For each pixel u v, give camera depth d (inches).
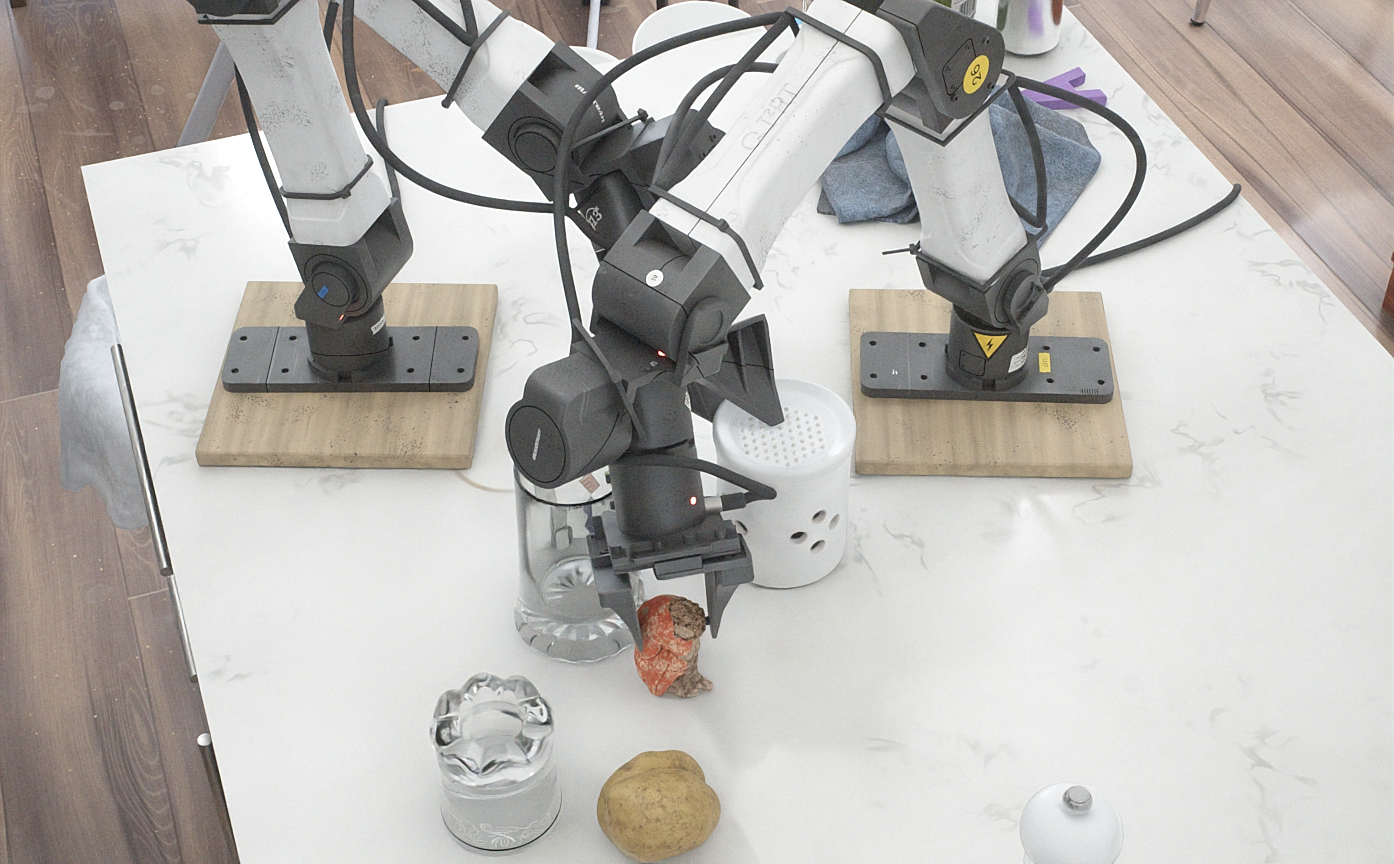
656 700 55.04
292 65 55.75
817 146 48.72
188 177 72.80
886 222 70.84
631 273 47.75
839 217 70.39
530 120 53.21
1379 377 64.82
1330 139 137.41
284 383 63.05
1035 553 59.10
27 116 139.39
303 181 58.39
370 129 50.56
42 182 133.73
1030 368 63.57
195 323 66.78
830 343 66.04
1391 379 64.75
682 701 55.01
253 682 55.50
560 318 66.98
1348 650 56.36
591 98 51.48
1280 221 130.63
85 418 85.17
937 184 55.12
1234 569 58.63
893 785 52.94
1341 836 51.76
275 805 52.46
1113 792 52.78
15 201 132.18
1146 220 70.93
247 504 60.57
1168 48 145.79
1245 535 59.64
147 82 142.50
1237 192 71.77
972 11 78.37
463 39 52.27
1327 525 59.94
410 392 63.32
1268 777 53.14
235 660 56.08
